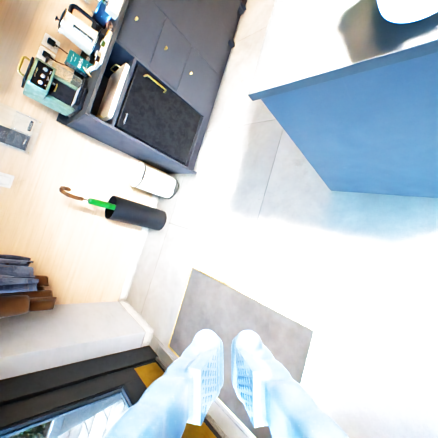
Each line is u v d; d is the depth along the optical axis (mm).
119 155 1824
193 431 1108
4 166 1342
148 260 2002
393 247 871
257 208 1351
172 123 1611
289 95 476
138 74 1380
